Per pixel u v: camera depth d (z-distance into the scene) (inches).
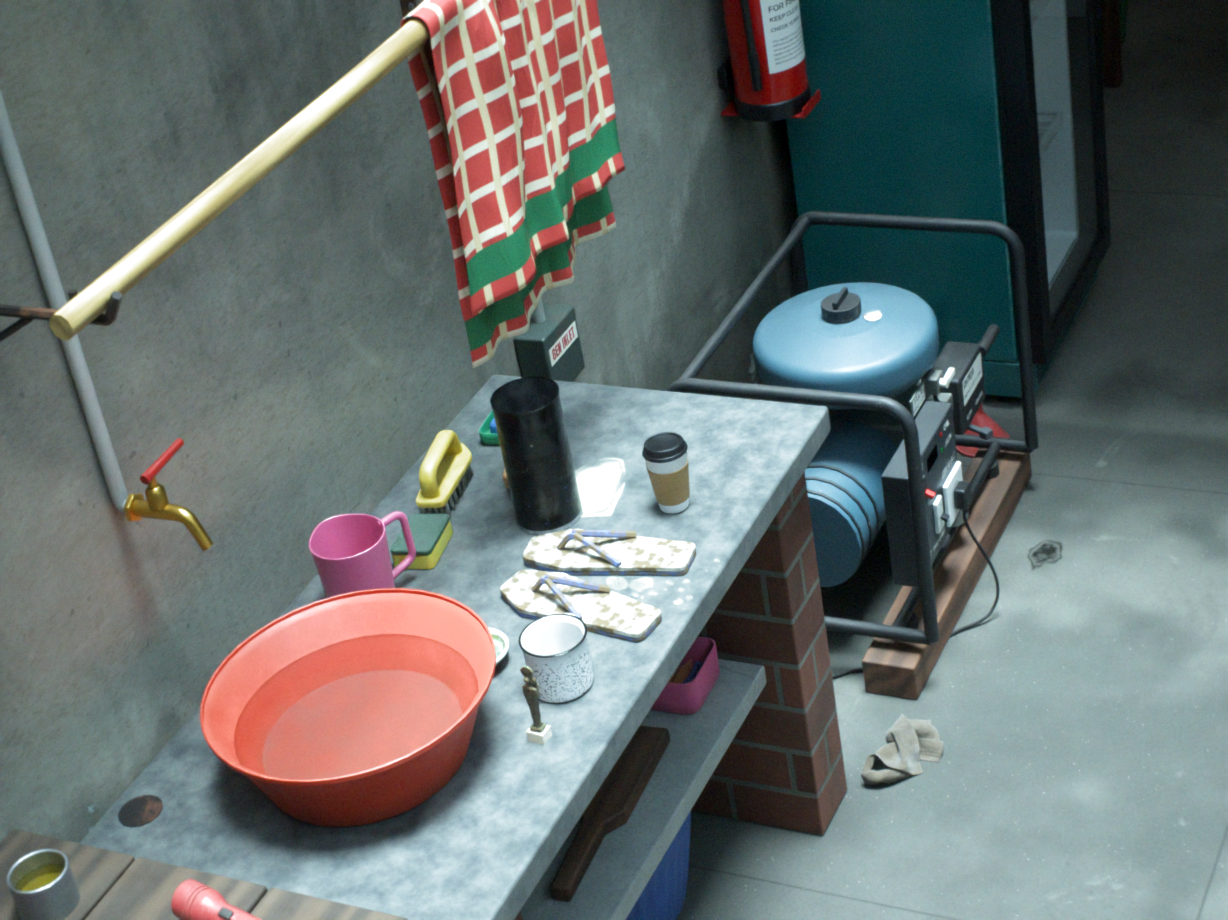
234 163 118.25
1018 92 169.59
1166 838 140.10
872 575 168.84
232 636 122.15
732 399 137.10
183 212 95.79
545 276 127.67
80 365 107.44
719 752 134.62
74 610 110.07
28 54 103.38
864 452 159.42
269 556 124.57
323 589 127.28
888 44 172.28
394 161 132.21
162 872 102.60
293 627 116.78
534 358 147.14
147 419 113.76
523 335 146.98
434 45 111.23
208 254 116.98
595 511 129.21
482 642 112.52
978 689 155.45
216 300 117.98
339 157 127.01
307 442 126.86
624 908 124.51
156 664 116.35
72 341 106.76
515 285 119.75
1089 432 180.07
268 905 99.44
